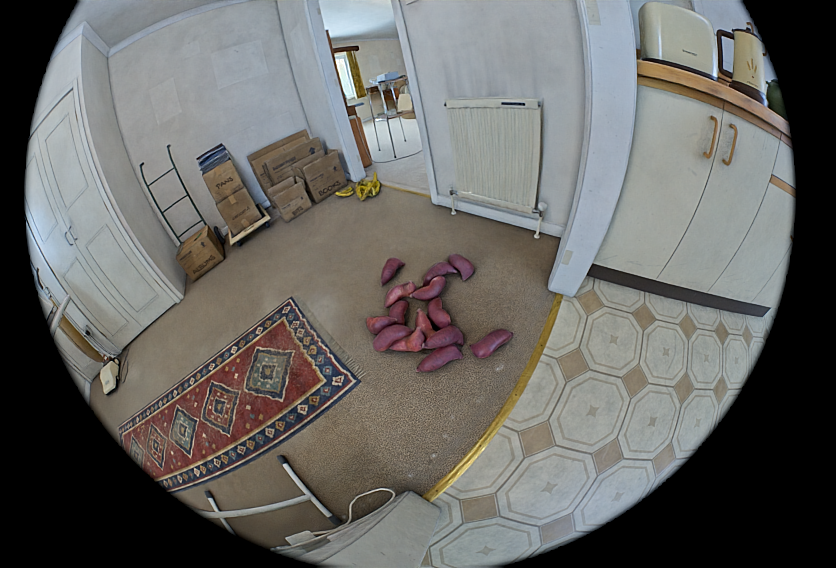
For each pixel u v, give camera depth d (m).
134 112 0.762
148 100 0.862
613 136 0.379
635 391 0.233
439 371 0.599
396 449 0.353
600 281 0.690
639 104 0.330
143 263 0.716
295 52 1.769
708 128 0.167
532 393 0.432
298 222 1.716
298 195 1.787
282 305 0.955
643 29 0.231
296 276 1.151
